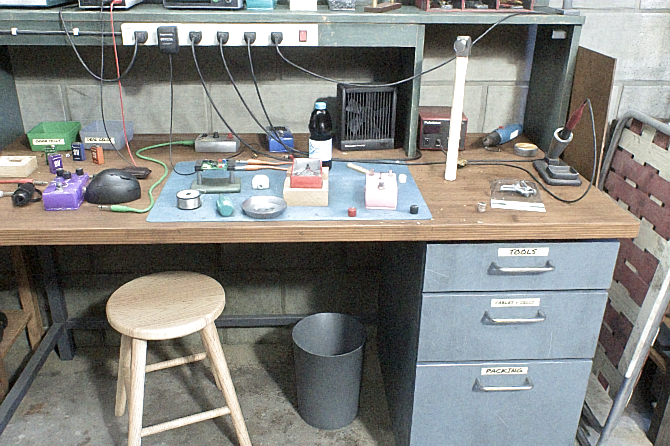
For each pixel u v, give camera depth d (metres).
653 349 1.726
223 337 2.111
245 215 1.248
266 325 2.094
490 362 1.416
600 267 1.320
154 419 1.783
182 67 1.726
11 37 1.426
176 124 1.793
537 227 1.236
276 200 1.296
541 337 1.388
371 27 1.457
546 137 1.661
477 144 1.723
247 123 1.802
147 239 1.204
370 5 1.517
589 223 1.239
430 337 1.373
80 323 1.977
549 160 1.512
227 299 2.044
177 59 1.716
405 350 1.532
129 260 1.966
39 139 1.602
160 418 1.787
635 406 1.857
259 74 1.745
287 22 1.441
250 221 1.226
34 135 1.596
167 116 1.782
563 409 1.479
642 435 1.747
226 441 1.707
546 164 1.527
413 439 1.494
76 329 2.063
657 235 1.577
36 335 2.005
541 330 1.380
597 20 1.730
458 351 1.392
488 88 1.796
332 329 1.837
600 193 1.389
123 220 1.224
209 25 1.409
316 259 1.999
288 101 1.781
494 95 1.804
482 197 1.358
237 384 1.929
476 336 1.378
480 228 1.231
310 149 1.470
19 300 2.006
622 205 1.751
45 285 1.988
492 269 1.308
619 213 1.285
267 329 2.101
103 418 1.784
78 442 1.697
